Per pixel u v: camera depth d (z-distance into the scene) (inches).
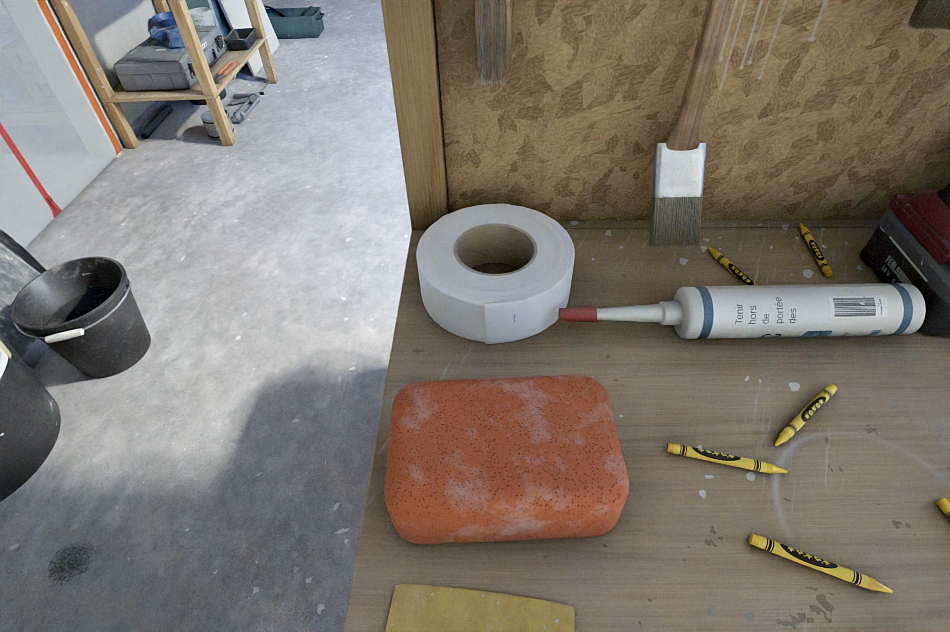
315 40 133.73
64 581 43.31
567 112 21.67
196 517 47.06
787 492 15.66
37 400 50.65
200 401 56.01
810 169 23.21
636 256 23.47
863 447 16.60
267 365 59.26
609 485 13.53
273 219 79.00
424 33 19.06
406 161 22.75
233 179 87.39
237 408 55.27
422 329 20.73
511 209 22.62
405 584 14.10
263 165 90.29
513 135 22.44
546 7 18.90
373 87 111.82
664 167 20.84
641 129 22.11
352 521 46.52
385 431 17.55
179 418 54.55
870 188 23.80
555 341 20.11
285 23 132.42
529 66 20.39
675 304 19.40
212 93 88.62
